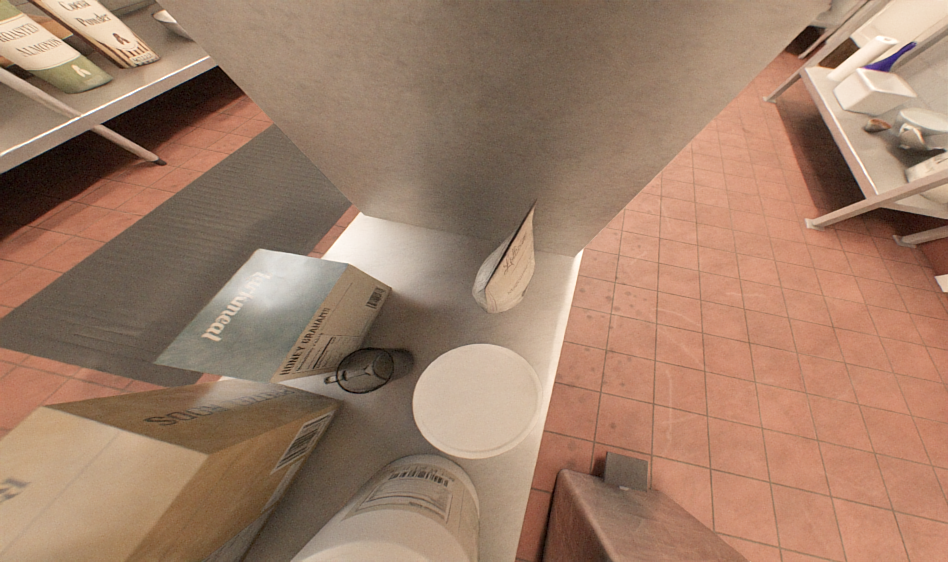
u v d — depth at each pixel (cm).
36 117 74.3
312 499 39.5
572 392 66.6
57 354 63.1
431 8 20.8
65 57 76.0
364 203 59.6
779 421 66.4
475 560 27.9
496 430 32.5
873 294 87.8
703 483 59.0
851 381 72.7
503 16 20.4
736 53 19.5
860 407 69.4
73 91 80.0
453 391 34.3
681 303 81.4
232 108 115.1
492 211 50.7
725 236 96.5
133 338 65.7
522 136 31.4
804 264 92.3
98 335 65.6
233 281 37.1
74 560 20.1
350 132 37.2
